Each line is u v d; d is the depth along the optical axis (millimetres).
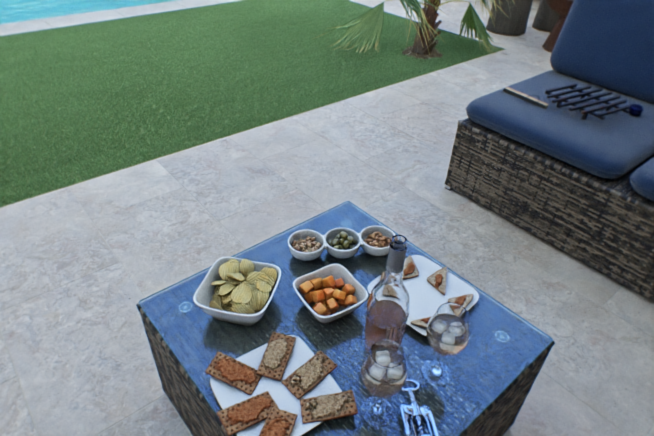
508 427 1237
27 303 1570
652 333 1551
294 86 3133
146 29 4004
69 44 3670
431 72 3427
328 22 4344
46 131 2523
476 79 3320
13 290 1614
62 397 1306
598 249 1722
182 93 2980
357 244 1249
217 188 2142
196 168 2272
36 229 1874
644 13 1886
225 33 3998
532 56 3756
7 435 1217
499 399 941
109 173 2228
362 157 2404
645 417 1313
